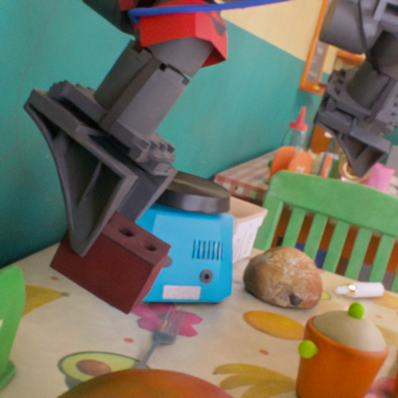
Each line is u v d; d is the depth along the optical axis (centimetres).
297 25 217.8
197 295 71.5
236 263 90.9
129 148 50.7
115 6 49.7
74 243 49.2
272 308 77.1
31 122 69.2
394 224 136.3
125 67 48.3
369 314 84.0
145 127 49.5
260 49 171.7
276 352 65.2
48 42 67.6
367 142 79.4
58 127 48.8
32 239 77.6
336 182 139.8
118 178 47.6
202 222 71.5
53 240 83.4
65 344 55.7
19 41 62.5
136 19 48.7
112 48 83.1
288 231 142.7
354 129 80.1
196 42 47.7
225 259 74.2
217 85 139.8
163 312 67.7
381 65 74.5
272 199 143.1
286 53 213.4
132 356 56.7
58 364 52.2
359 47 73.3
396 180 230.8
